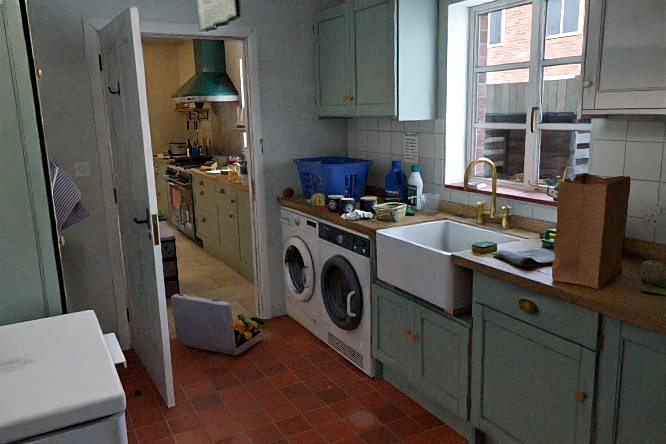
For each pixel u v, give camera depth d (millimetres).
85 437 1361
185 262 5737
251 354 3545
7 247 1887
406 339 2828
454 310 2499
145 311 3179
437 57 3209
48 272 1953
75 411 1339
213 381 3207
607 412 1832
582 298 1818
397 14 3044
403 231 2951
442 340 2567
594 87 2182
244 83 3822
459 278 2429
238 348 3508
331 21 3652
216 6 1857
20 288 1927
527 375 2131
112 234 3501
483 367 2339
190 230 6377
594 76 2176
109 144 3457
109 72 3200
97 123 3353
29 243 1917
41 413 1308
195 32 3547
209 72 6379
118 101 3086
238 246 4953
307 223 3654
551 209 2631
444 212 3276
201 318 3487
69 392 1395
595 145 2390
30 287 1941
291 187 4071
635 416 1756
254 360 3460
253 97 3801
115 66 2975
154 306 2960
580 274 1922
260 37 3771
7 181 1855
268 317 4137
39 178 1891
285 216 3964
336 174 3538
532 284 1996
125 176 3197
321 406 2910
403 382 3007
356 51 3430
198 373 3310
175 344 3729
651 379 1693
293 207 3758
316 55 3870
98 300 3544
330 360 3438
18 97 1824
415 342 2745
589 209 1856
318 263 3591
